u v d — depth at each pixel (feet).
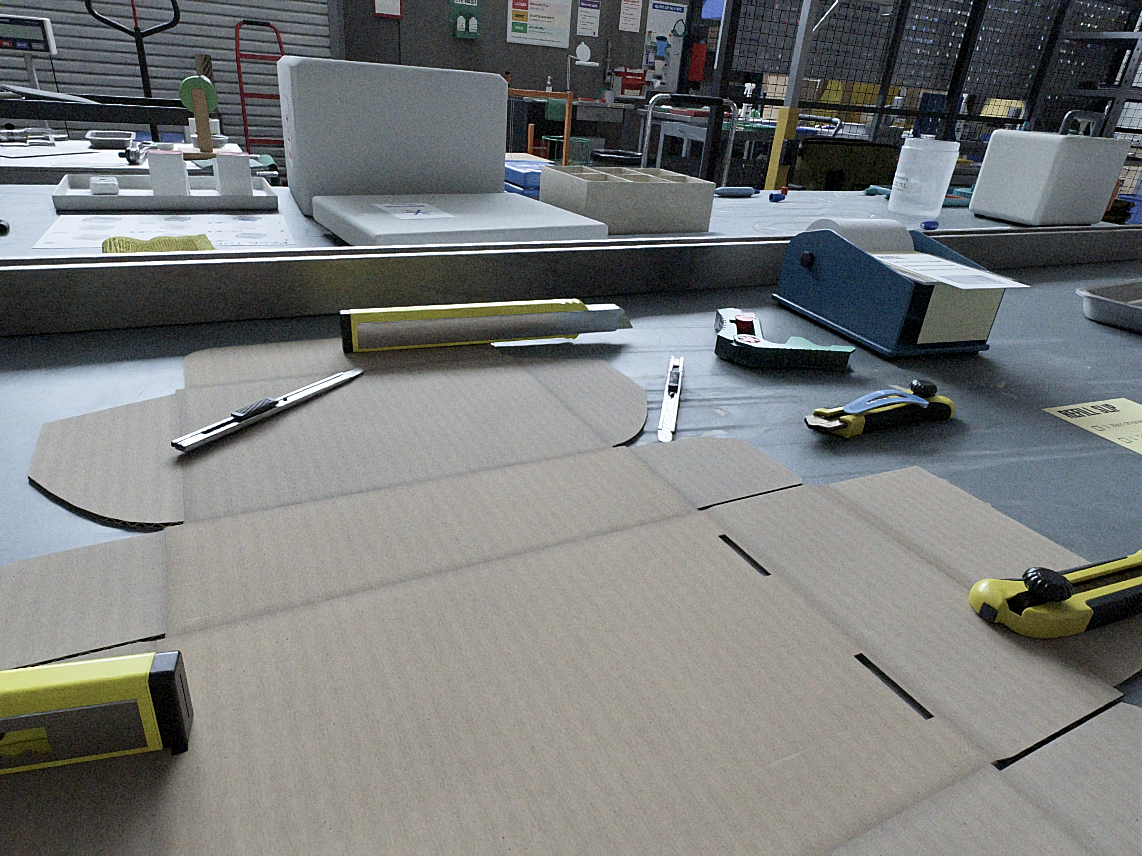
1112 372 2.133
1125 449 1.635
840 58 11.658
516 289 2.287
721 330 2.000
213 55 17.641
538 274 2.299
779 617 1.002
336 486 1.219
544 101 19.656
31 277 1.691
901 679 0.914
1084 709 0.890
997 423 1.714
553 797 0.725
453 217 2.761
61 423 1.342
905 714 0.860
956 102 12.803
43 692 0.673
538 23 20.990
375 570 1.026
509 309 1.881
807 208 4.773
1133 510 1.379
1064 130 4.655
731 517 1.227
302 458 1.295
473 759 0.758
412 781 0.729
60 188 3.149
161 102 9.113
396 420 1.461
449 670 0.867
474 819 0.698
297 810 0.692
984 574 1.133
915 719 0.854
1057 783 0.788
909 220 4.637
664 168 12.796
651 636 0.948
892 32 11.859
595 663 0.896
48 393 1.471
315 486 1.214
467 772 0.744
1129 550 1.248
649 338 2.085
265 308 1.962
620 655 0.912
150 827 0.667
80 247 2.493
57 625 0.884
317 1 18.146
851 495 1.328
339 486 1.220
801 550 1.154
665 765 0.770
